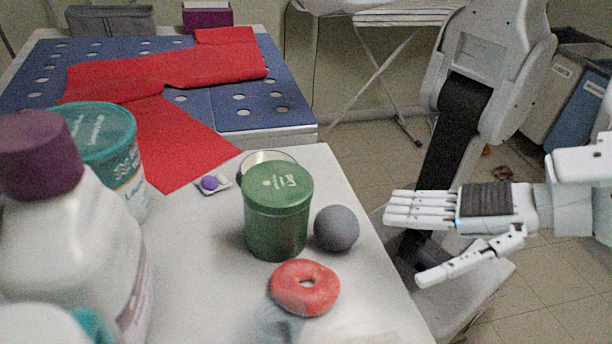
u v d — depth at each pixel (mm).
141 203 573
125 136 497
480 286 1275
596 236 409
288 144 862
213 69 1009
